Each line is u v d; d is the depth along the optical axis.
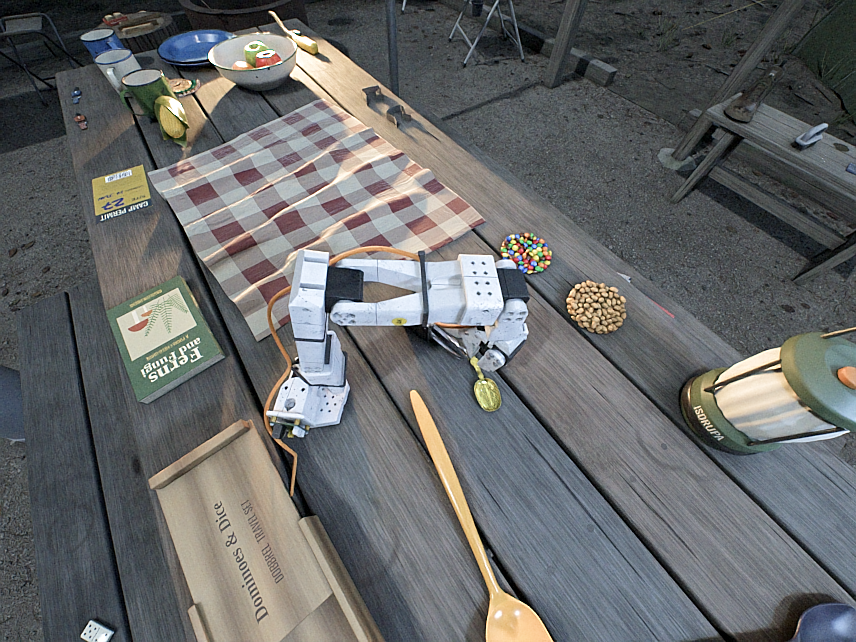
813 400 0.291
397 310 0.238
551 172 1.901
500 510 0.376
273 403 0.432
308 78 0.895
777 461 0.410
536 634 0.306
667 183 1.882
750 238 1.667
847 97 2.335
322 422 0.407
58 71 2.412
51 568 0.569
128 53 0.805
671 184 1.878
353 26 2.944
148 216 0.605
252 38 0.881
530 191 1.140
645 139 2.114
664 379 0.464
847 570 0.351
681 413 0.439
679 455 0.411
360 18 3.057
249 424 0.373
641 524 0.371
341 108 0.817
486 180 0.684
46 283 1.407
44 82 2.216
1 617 0.843
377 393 0.443
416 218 0.618
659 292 0.927
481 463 0.401
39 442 0.677
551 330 0.501
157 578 0.568
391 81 1.750
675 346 0.492
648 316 0.519
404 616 0.325
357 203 0.634
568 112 2.260
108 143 0.721
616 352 0.485
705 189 1.864
